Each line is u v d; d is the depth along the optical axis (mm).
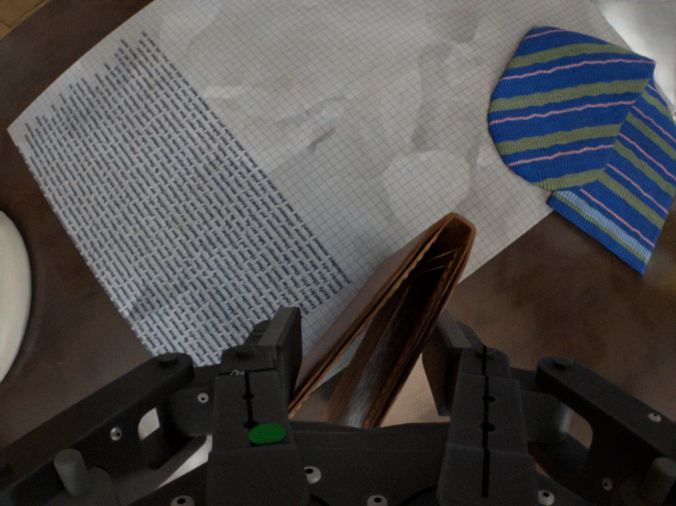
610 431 67
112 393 80
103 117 232
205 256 238
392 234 234
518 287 235
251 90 229
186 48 227
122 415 74
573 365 87
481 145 228
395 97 227
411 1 220
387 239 235
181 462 93
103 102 232
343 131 230
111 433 72
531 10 217
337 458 63
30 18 226
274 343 107
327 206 234
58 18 226
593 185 224
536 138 222
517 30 219
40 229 240
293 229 236
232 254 238
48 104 232
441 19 221
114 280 241
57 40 228
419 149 230
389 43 224
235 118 231
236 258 238
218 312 241
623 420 65
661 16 211
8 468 54
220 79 229
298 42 225
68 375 248
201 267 239
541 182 225
